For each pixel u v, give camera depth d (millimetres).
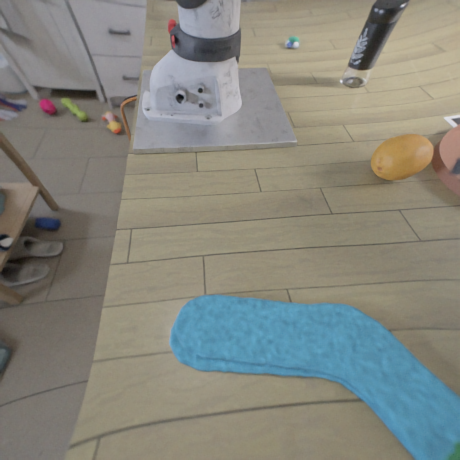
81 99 2081
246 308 348
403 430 287
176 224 442
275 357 315
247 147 560
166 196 479
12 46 1833
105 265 1242
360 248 423
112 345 329
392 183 512
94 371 313
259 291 375
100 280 1197
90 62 1880
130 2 1597
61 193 1502
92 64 1929
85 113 1892
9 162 1632
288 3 1088
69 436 899
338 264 405
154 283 378
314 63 810
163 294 369
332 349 322
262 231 438
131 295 367
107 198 1490
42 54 1850
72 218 1400
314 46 878
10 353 1023
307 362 313
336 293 377
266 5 1079
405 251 422
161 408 294
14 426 924
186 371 314
